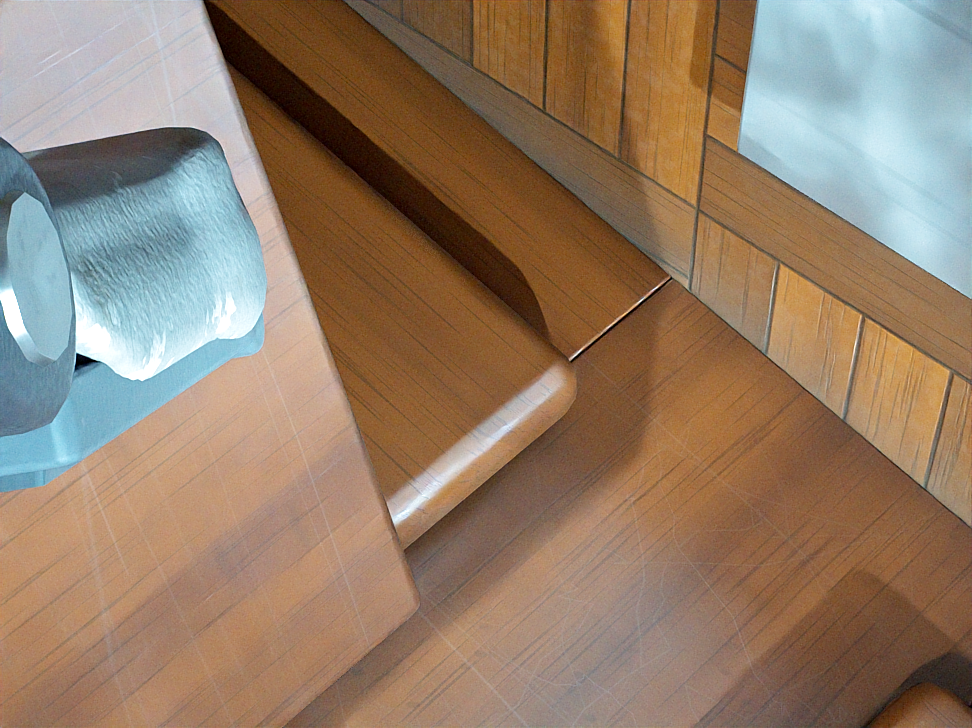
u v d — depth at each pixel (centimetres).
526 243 54.7
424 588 49.2
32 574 32.3
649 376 53.1
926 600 50.8
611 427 52.1
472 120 56.5
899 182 44.2
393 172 55.3
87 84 30.7
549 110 54.5
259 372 34.2
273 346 34.3
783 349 53.3
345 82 56.6
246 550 35.0
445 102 56.7
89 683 33.6
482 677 48.2
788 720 48.7
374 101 56.4
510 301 53.7
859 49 42.9
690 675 48.9
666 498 51.3
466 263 54.1
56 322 8.9
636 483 51.4
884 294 49.4
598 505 50.9
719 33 48.3
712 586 50.2
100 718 33.9
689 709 48.5
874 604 50.5
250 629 35.6
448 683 48.0
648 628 49.4
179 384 11.0
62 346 9.0
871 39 42.5
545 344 50.8
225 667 35.4
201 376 11.4
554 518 50.6
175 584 34.2
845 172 45.2
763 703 48.8
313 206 51.9
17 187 8.9
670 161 52.2
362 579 37.0
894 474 52.5
